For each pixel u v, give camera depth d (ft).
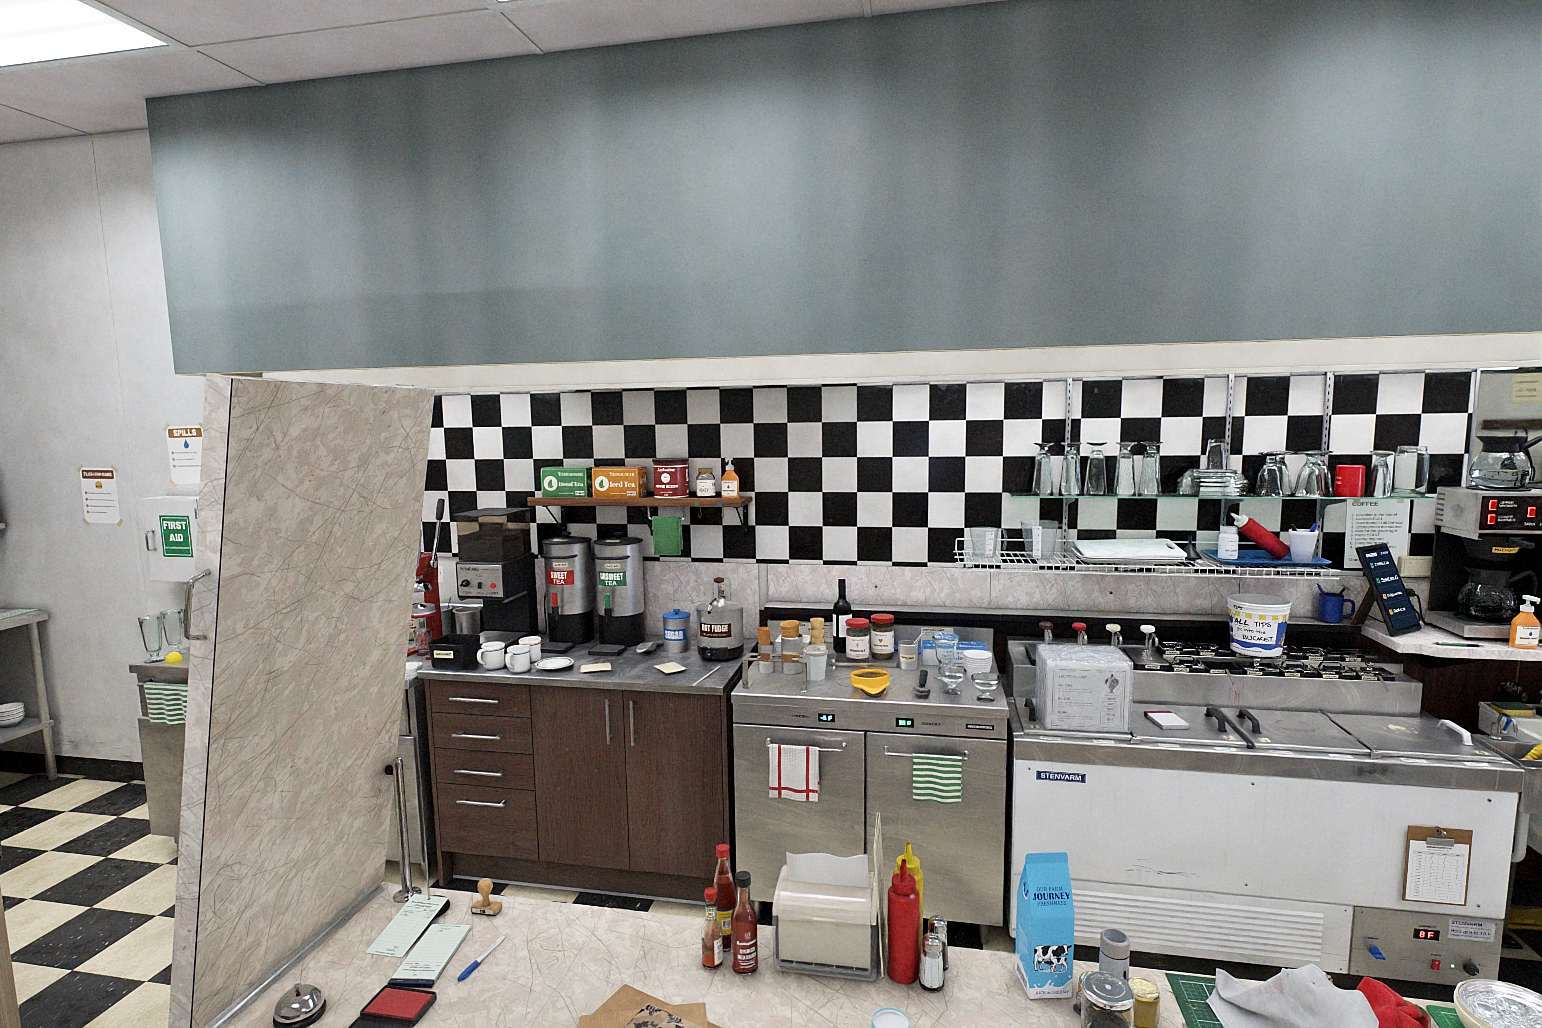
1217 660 9.384
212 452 4.005
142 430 12.739
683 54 9.447
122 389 12.715
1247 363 8.683
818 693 8.878
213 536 4.068
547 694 9.739
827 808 8.908
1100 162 8.717
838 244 9.373
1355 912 7.945
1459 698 9.502
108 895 10.310
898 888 4.909
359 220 10.540
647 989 4.949
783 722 8.888
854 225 9.310
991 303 9.122
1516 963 8.647
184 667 10.606
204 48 9.490
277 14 8.770
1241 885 8.121
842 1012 4.733
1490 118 7.976
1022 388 10.025
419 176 10.296
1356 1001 4.369
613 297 9.991
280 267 10.859
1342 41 8.139
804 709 8.821
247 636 4.345
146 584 13.109
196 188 10.959
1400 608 9.000
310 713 4.960
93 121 11.730
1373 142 8.197
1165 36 8.443
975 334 9.199
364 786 5.662
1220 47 8.357
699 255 9.712
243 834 4.612
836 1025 4.632
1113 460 9.921
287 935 5.171
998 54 8.781
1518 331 8.157
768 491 10.837
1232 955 8.234
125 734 13.596
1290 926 8.070
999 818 8.537
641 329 9.972
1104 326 8.919
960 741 8.515
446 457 11.724
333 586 4.932
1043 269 8.968
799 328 9.586
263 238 10.854
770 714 8.907
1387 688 8.682
